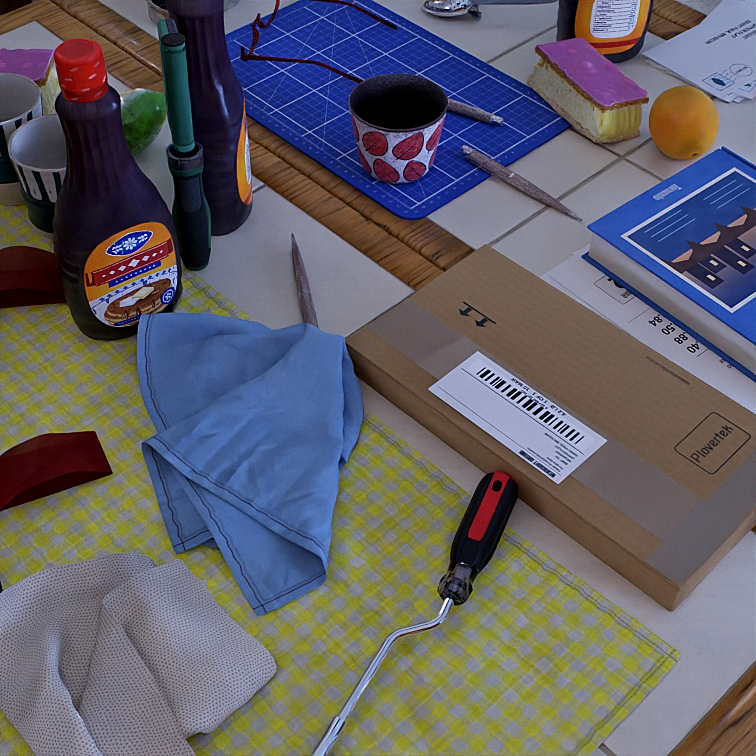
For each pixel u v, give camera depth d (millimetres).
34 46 1249
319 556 810
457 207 1071
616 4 1176
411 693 742
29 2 1444
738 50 1243
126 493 847
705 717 736
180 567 799
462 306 940
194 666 734
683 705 739
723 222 991
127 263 896
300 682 746
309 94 1186
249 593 790
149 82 1204
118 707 714
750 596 794
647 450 841
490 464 851
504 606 786
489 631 773
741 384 915
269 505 825
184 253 990
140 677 726
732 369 925
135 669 730
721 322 920
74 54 788
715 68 1219
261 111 1165
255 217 1059
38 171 942
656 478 823
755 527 832
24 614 775
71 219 864
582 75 1135
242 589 792
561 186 1093
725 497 812
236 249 1029
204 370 907
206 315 938
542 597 791
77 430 886
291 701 738
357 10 1297
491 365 895
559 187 1092
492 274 965
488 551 792
